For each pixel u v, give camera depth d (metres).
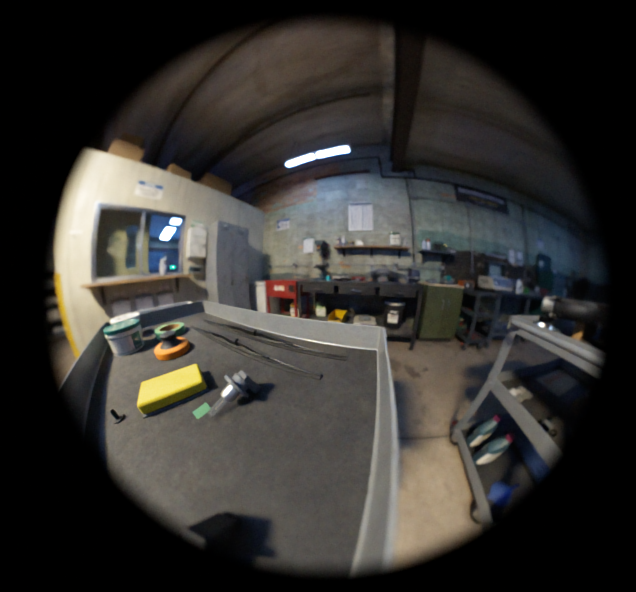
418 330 1.764
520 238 0.998
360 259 2.232
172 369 0.135
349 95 0.629
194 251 1.287
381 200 1.932
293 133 1.388
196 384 0.114
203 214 1.359
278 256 2.717
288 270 2.689
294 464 0.064
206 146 1.083
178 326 0.285
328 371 0.214
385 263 2.114
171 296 1.089
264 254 2.827
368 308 2.320
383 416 0.101
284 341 0.297
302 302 2.702
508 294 0.909
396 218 1.916
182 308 0.400
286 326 0.347
